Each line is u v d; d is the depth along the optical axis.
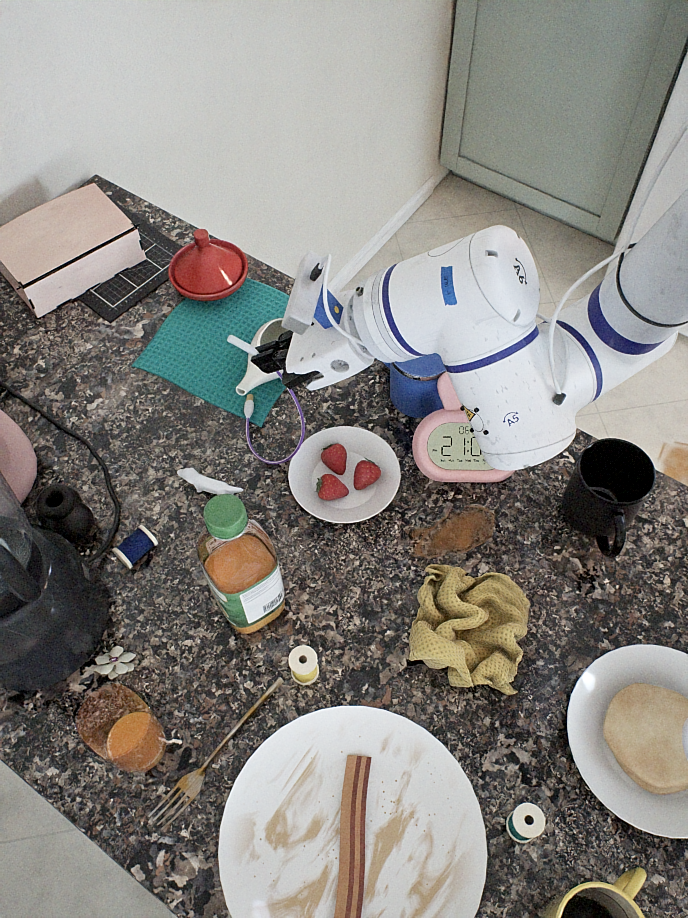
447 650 0.877
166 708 0.910
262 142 1.759
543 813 0.847
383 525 1.024
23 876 1.639
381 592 0.977
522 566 0.992
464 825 0.827
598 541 0.982
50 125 1.272
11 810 1.704
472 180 2.677
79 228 1.215
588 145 2.224
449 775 0.851
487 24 2.144
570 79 2.116
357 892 0.802
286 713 0.905
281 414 1.115
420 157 2.469
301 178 1.964
